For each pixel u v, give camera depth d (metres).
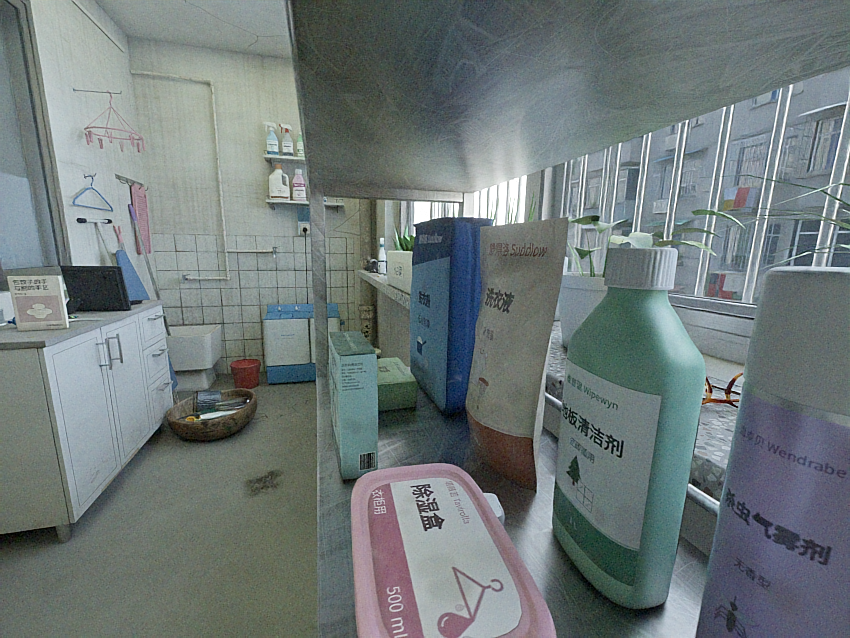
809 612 0.148
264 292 3.238
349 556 0.293
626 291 0.244
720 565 0.179
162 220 2.938
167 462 1.933
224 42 2.730
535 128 0.328
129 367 1.799
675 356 0.220
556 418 0.867
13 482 1.293
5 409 1.247
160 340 2.165
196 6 2.323
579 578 0.277
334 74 0.231
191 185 2.946
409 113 0.296
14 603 1.166
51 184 1.855
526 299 0.359
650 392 0.222
